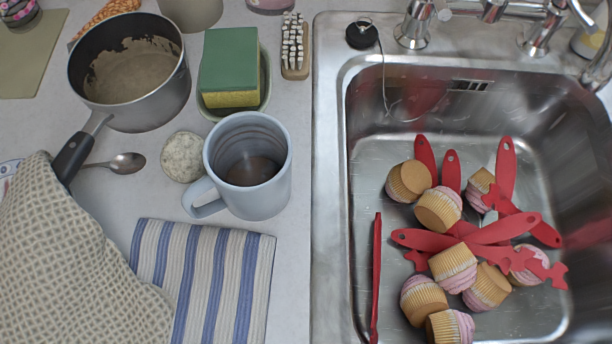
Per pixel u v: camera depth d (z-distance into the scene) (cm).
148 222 42.1
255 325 38.4
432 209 53.6
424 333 54.0
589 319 50.6
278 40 54.6
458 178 60.5
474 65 53.6
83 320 36.6
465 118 63.4
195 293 39.6
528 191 63.0
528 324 54.2
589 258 52.6
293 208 44.4
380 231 58.6
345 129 49.2
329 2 57.8
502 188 55.6
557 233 58.3
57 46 54.6
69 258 35.3
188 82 48.6
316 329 38.7
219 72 43.7
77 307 36.2
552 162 62.7
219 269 40.2
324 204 44.3
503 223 53.8
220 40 45.7
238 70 43.8
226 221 43.8
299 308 40.0
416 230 57.1
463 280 49.4
